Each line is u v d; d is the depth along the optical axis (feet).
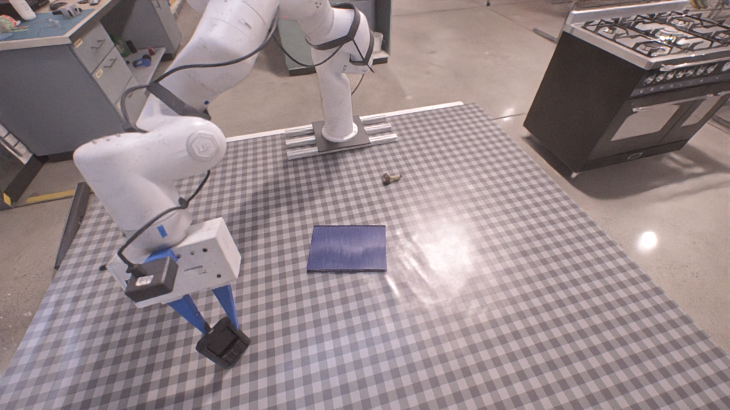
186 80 1.447
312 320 2.029
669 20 5.931
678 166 7.114
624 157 6.558
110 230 2.581
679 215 6.089
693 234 5.763
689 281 5.097
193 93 1.503
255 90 9.988
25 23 6.329
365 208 2.718
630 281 2.195
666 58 4.786
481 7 16.115
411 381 1.775
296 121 8.662
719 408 1.666
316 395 1.733
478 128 3.566
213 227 1.387
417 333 1.963
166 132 1.170
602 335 1.939
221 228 1.411
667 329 1.960
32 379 1.807
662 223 5.954
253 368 1.833
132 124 1.167
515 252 2.378
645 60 4.790
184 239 1.332
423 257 2.357
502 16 15.018
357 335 1.959
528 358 1.852
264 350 1.903
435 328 1.983
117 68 7.371
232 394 1.741
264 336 1.962
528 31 13.503
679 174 6.923
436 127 3.592
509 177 2.975
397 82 10.255
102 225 2.620
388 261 2.336
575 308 2.063
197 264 1.352
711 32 5.288
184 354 1.893
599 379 1.770
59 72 6.178
